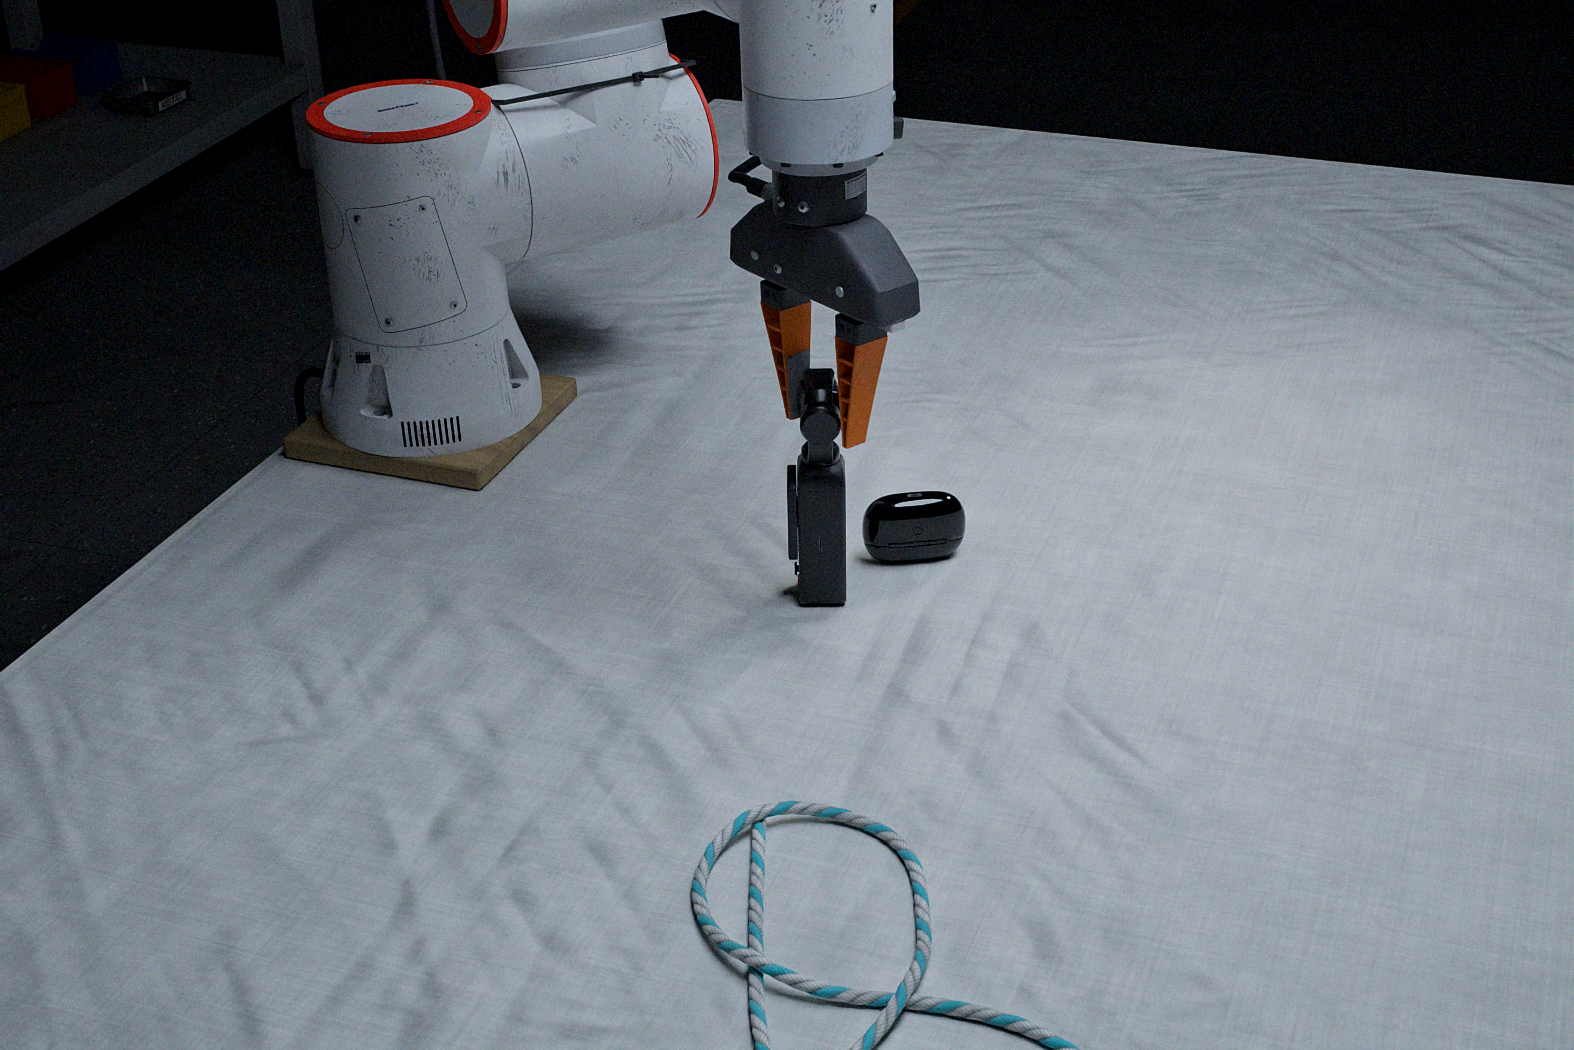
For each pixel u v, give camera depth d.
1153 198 1.803
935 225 1.760
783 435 1.433
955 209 1.790
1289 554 1.282
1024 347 1.547
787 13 1.050
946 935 0.986
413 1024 0.942
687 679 1.177
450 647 1.211
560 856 1.043
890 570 1.275
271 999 0.958
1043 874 1.023
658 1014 0.944
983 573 1.270
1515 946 0.971
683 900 1.012
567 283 1.669
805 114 1.072
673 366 1.532
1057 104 4.474
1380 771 1.090
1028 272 1.669
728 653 1.199
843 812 1.057
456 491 1.373
